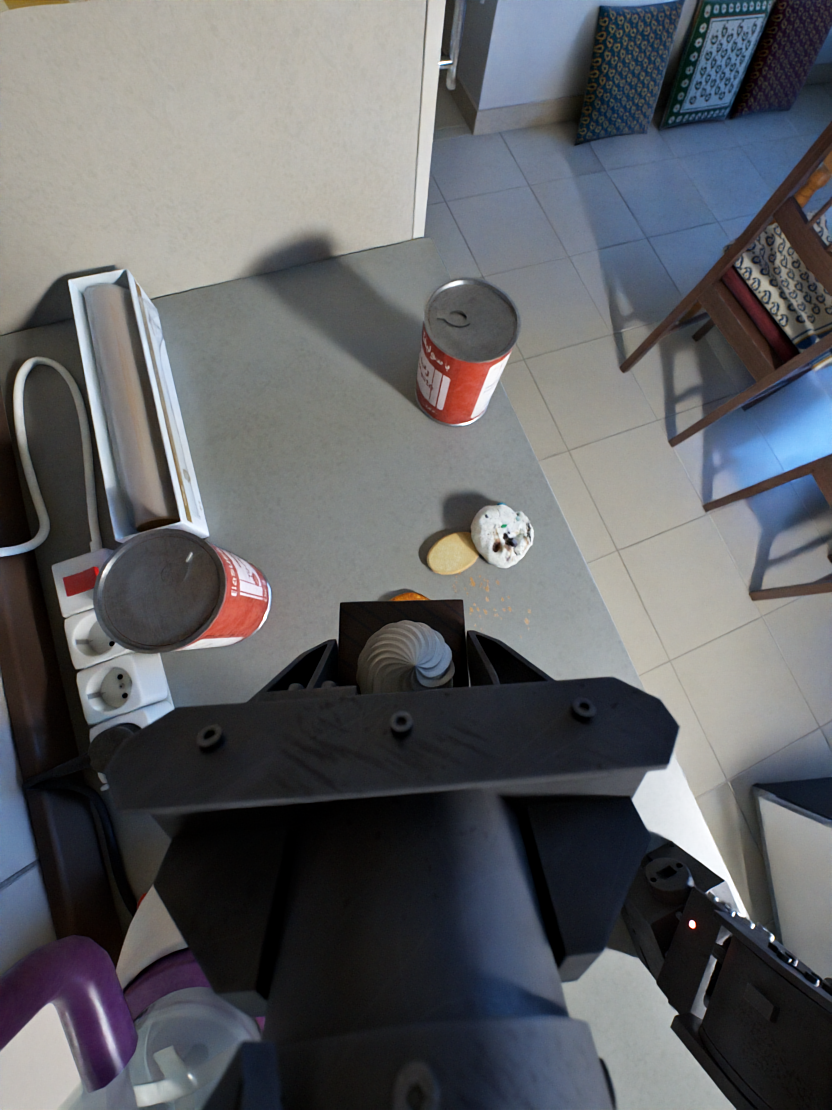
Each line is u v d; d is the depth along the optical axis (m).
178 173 0.366
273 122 0.357
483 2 1.470
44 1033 0.264
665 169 1.885
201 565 0.295
